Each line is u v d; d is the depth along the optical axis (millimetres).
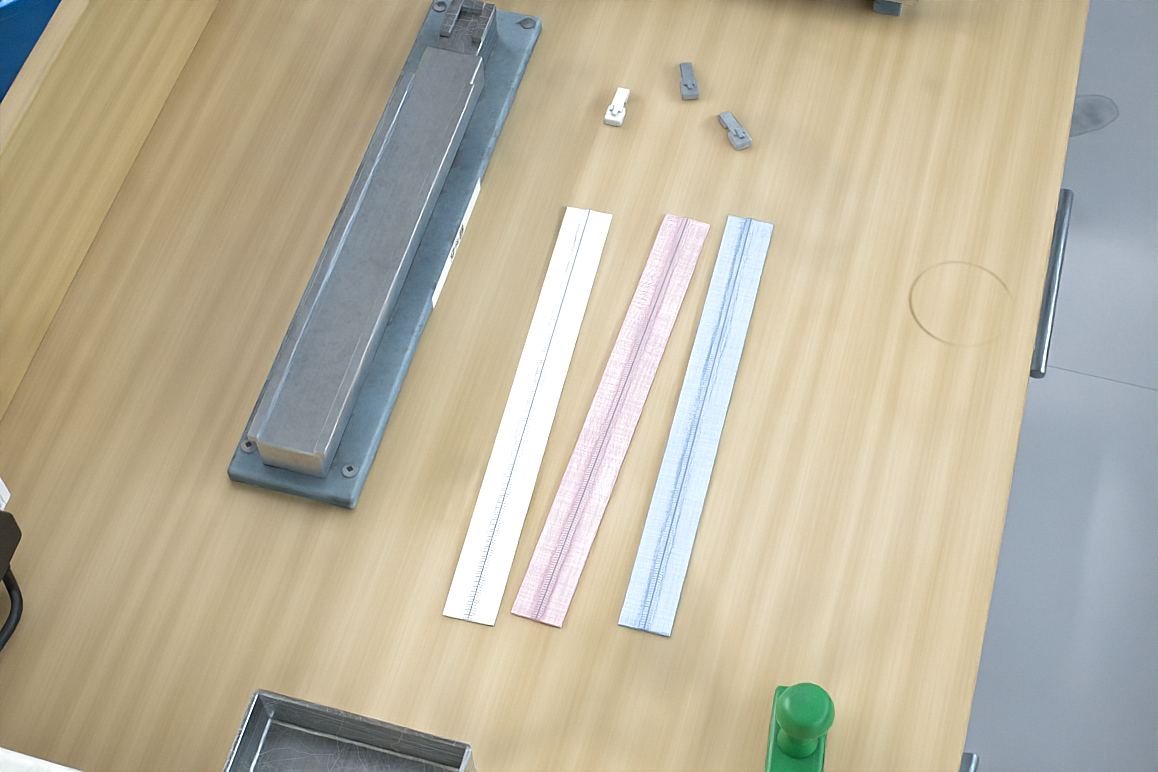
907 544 1047
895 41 1254
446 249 1146
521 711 995
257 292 1144
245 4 1277
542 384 1103
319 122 1218
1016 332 1124
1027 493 1965
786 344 1121
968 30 1259
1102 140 2227
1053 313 1279
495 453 1079
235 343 1124
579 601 1030
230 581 1038
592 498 1063
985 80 1235
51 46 1059
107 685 1004
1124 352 2061
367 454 1068
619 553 1046
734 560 1043
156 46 1191
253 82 1238
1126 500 1959
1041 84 1233
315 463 1043
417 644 1016
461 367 1114
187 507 1063
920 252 1157
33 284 1095
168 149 1207
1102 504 1957
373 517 1059
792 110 1221
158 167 1199
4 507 1026
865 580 1035
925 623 1021
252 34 1262
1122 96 2266
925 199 1180
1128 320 2084
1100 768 1798
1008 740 1815
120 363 1117
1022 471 1980
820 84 1233
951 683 1001
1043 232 1165
